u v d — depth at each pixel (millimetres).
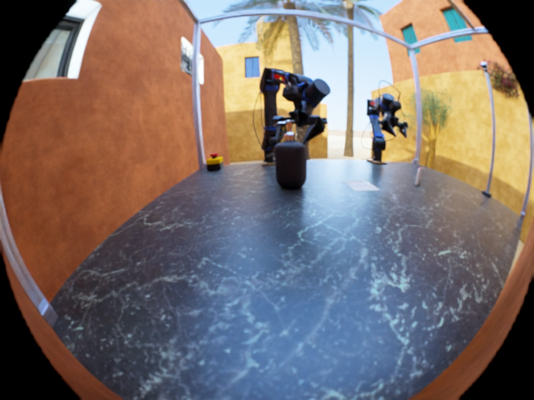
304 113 427
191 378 68
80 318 69
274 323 126
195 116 747
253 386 69
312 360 88
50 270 203
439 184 459
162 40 915
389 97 534
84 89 364
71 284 105
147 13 522
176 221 314
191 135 1948
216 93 2887
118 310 109
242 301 150
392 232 235
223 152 3554
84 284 119
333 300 143
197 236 264
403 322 96
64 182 365
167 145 1408
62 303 65
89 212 544
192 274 184
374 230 248
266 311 139
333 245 227
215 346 101
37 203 183
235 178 605
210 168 768
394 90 4017
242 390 66
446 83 1800
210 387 64
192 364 81
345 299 141
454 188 409
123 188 846
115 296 125
